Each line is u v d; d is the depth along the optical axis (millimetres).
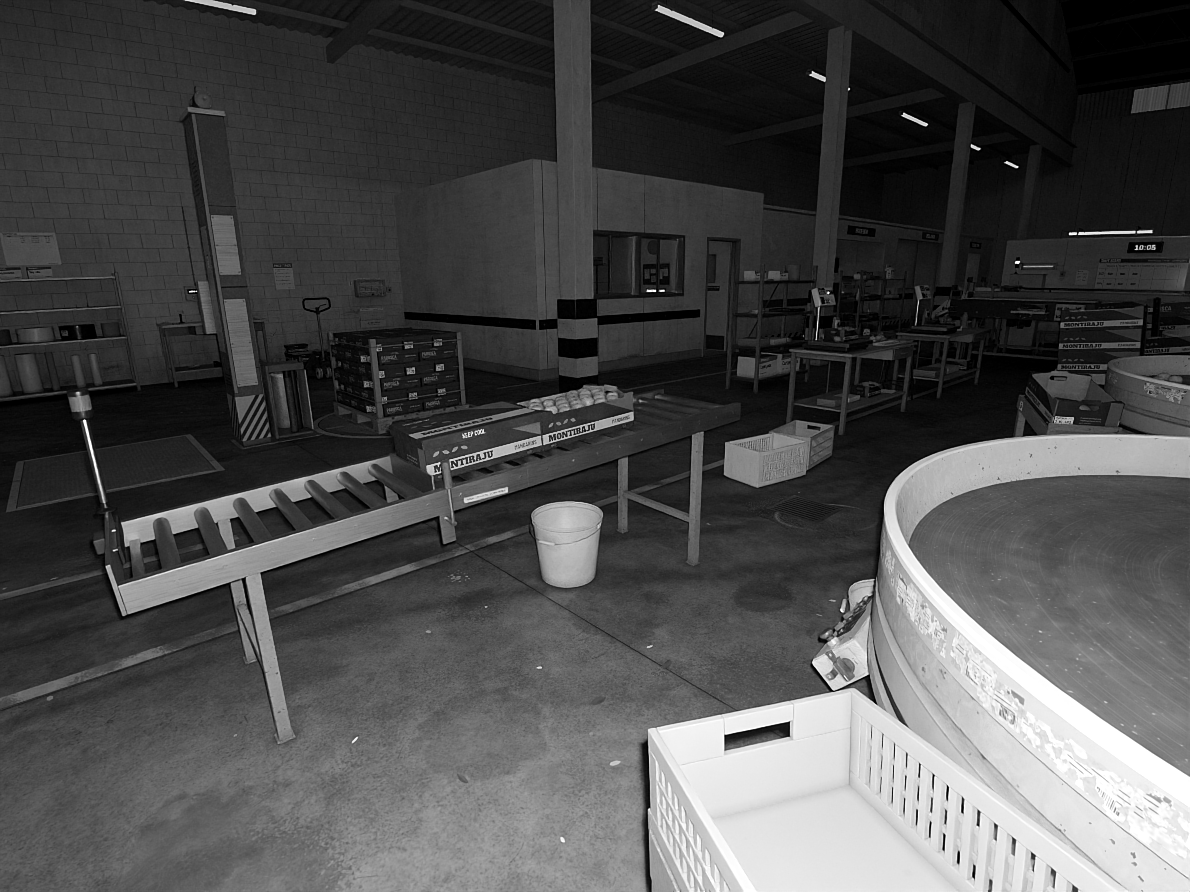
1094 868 539
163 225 8681
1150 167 17395
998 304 8684
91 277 7794
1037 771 717
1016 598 1134
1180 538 1371
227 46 8726
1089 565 1255
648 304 9798
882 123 15908
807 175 19647
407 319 11412
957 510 1573
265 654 1791
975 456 1737
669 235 9797
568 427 2516
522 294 8552
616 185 8850
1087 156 18479
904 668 1046
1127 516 1508
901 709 1039
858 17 8804
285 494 2165
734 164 17059
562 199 5980
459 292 9816
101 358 8504
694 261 10342
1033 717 717
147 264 8649
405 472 2319
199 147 4652
